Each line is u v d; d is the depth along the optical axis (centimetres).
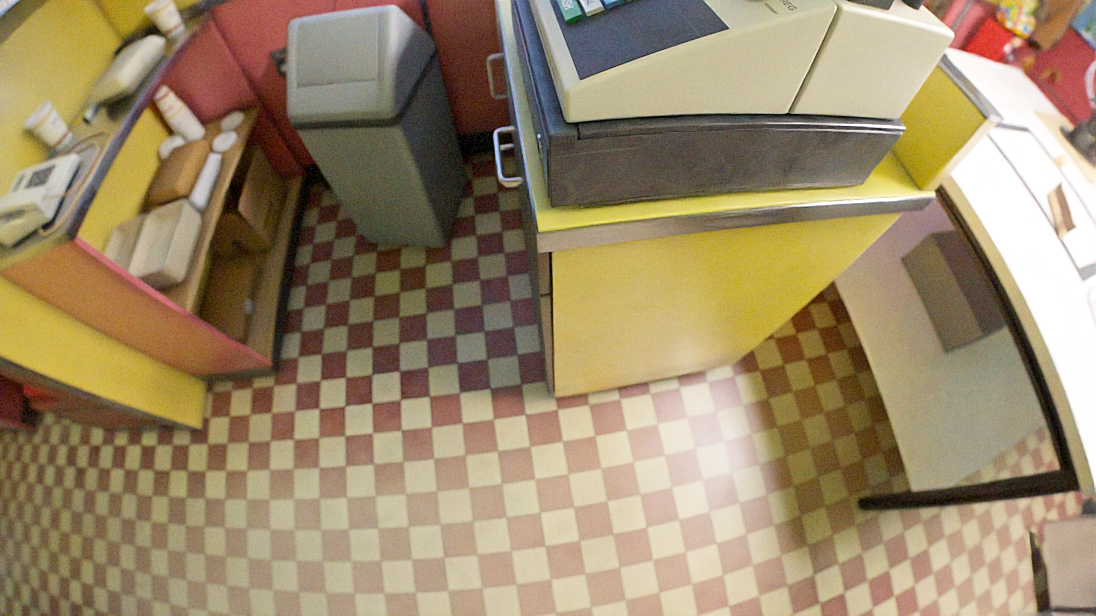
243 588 95.3
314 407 124.0
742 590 97.7
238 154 111.9
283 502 109.3
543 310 64.1
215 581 95.1
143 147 100.3
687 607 96.6
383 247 152.2
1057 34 94.8
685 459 116.5
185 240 88.0
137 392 92.2
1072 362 44.6
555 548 105.8
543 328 70.7
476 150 172.2
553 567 103.3
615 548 105.4
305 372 129.5
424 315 139.0
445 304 140.8
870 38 26.2
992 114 31.6
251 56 108.6
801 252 58.4
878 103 33.2
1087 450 37.0
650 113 33.1
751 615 94.0
